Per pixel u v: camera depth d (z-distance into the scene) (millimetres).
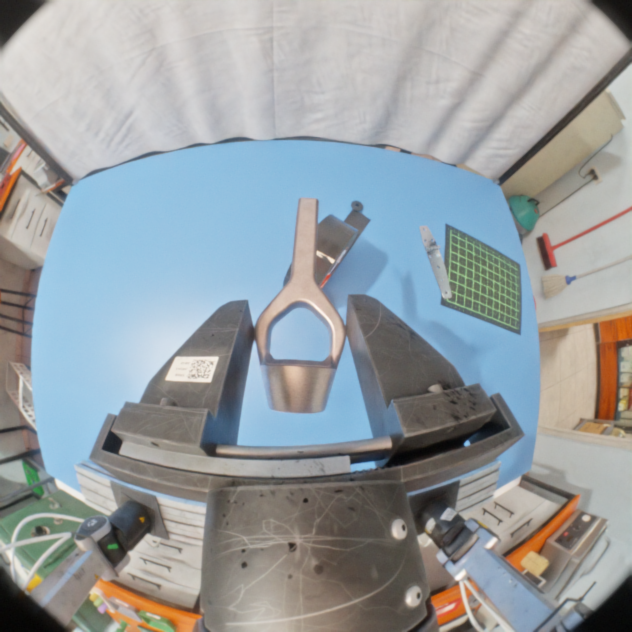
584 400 1371
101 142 344
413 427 54
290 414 384
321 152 504
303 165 489
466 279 474
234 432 77
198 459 51
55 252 375
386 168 515
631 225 423
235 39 218
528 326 479
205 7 130
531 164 880
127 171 445
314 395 110
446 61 249
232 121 439
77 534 96
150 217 426
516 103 287
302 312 421
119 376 354
